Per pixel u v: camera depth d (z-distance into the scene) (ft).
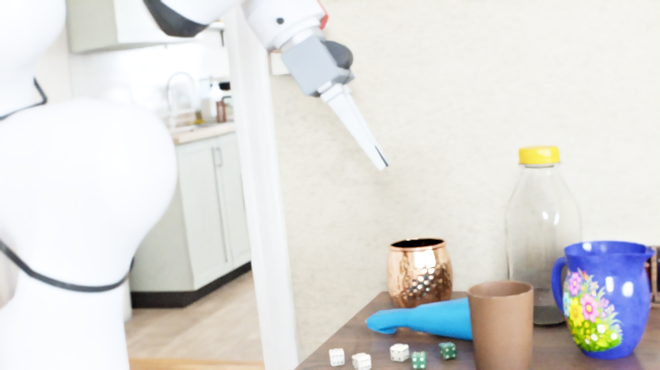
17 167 1.895
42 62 13.535
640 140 3.757
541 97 3.847
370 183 4.261
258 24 3.340
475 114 3.977
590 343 3.078
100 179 1.848
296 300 4.605
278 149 4.361
